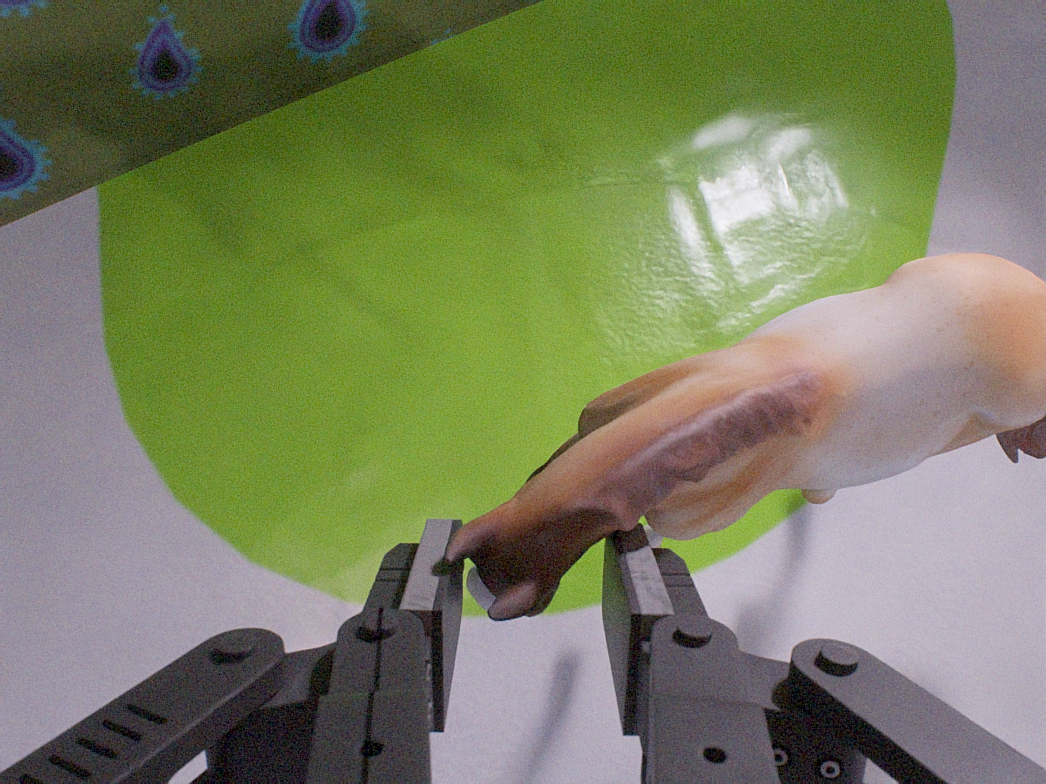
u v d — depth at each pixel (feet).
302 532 0.988
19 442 0.998
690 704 0.272
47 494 0.979
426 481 1.022
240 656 0.318
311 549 0.982
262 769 0.322
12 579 0.941
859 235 1.205
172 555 0.966
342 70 1.206
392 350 1.080
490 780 0.908
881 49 1.340
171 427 1.020
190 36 1.003
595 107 1.248
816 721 0.314
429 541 0.444
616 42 1.297
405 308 1.103
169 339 1.061
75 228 1.107
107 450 1.003
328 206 1.149
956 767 0.264
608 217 1.180
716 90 1.279
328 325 1.086
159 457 1.006
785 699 0.327
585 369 1.093
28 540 0.958
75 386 1.029
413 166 1.184
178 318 1.072
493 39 1.279
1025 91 1.335
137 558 0.961
